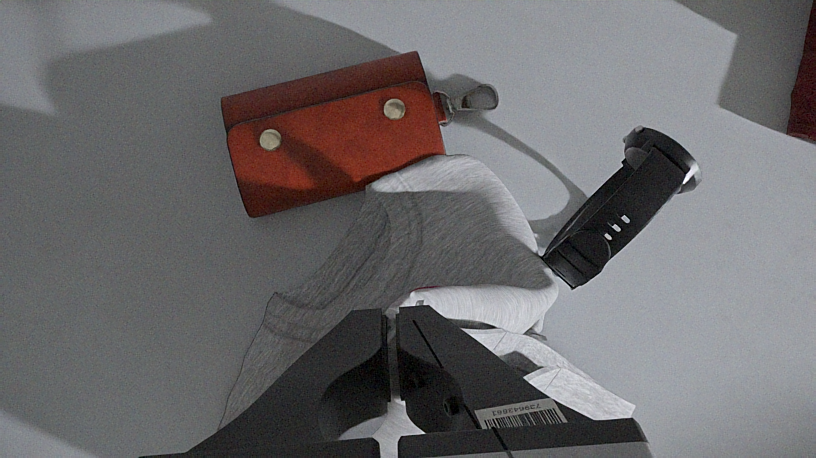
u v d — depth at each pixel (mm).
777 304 378
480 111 386
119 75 389
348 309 370
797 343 376
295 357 365
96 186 382
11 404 367
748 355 375
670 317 377
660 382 372
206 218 380
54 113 386
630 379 372
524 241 345
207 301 375
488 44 394
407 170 362
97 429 366
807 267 381
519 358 327
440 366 157
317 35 394
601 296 378
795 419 371
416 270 366
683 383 372
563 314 376
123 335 372
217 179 383
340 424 160
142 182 382
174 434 366
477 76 392
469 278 350
